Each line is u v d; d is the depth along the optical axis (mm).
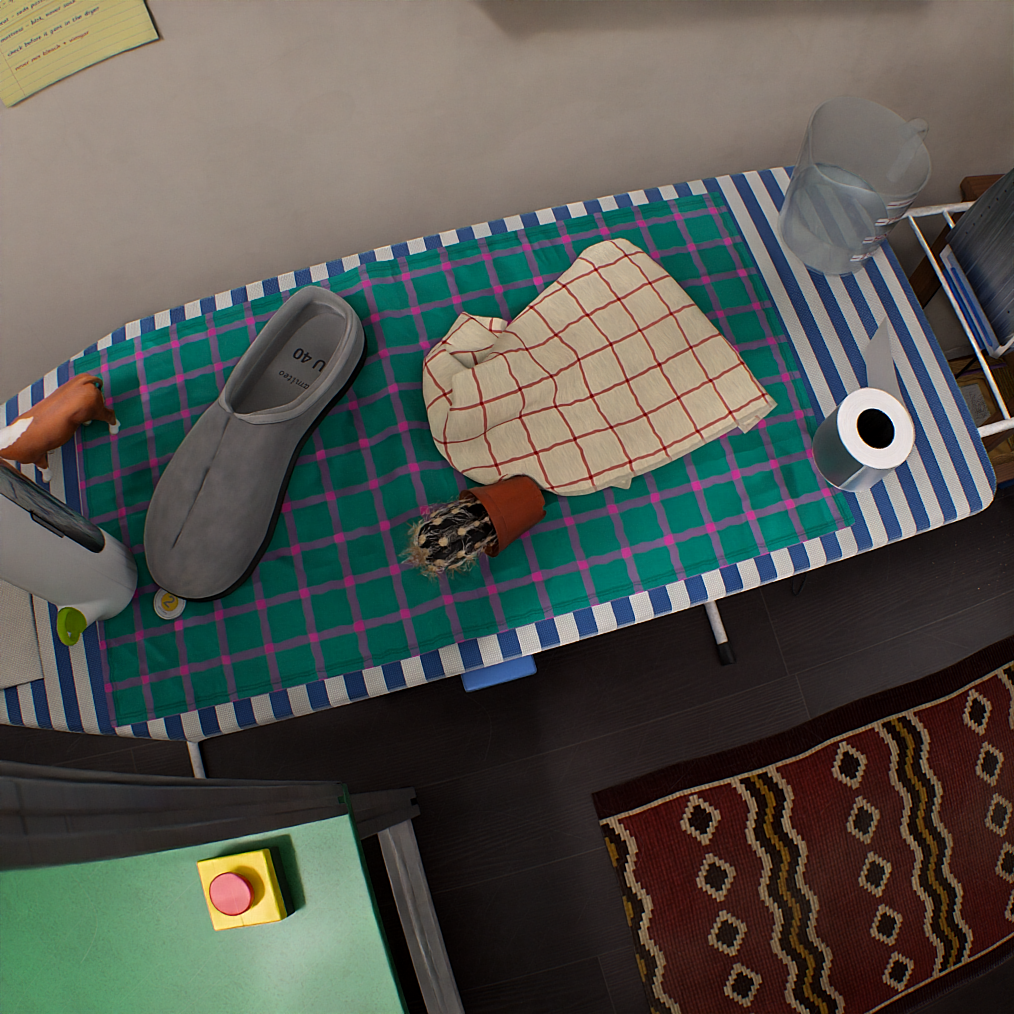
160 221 682
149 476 684
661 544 671
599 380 701
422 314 727
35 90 482
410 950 1185
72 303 739
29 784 241
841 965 1366
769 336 724
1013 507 1631
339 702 638
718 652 1531
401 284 735
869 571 1590
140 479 683
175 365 713
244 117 602
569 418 689
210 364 713
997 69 732
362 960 736
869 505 682
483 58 618
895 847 1431
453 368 686
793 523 676
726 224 758
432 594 648
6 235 614
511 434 681
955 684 1515
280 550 667
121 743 1482
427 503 666
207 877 705
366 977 731
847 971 1362
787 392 709
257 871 709
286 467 667
